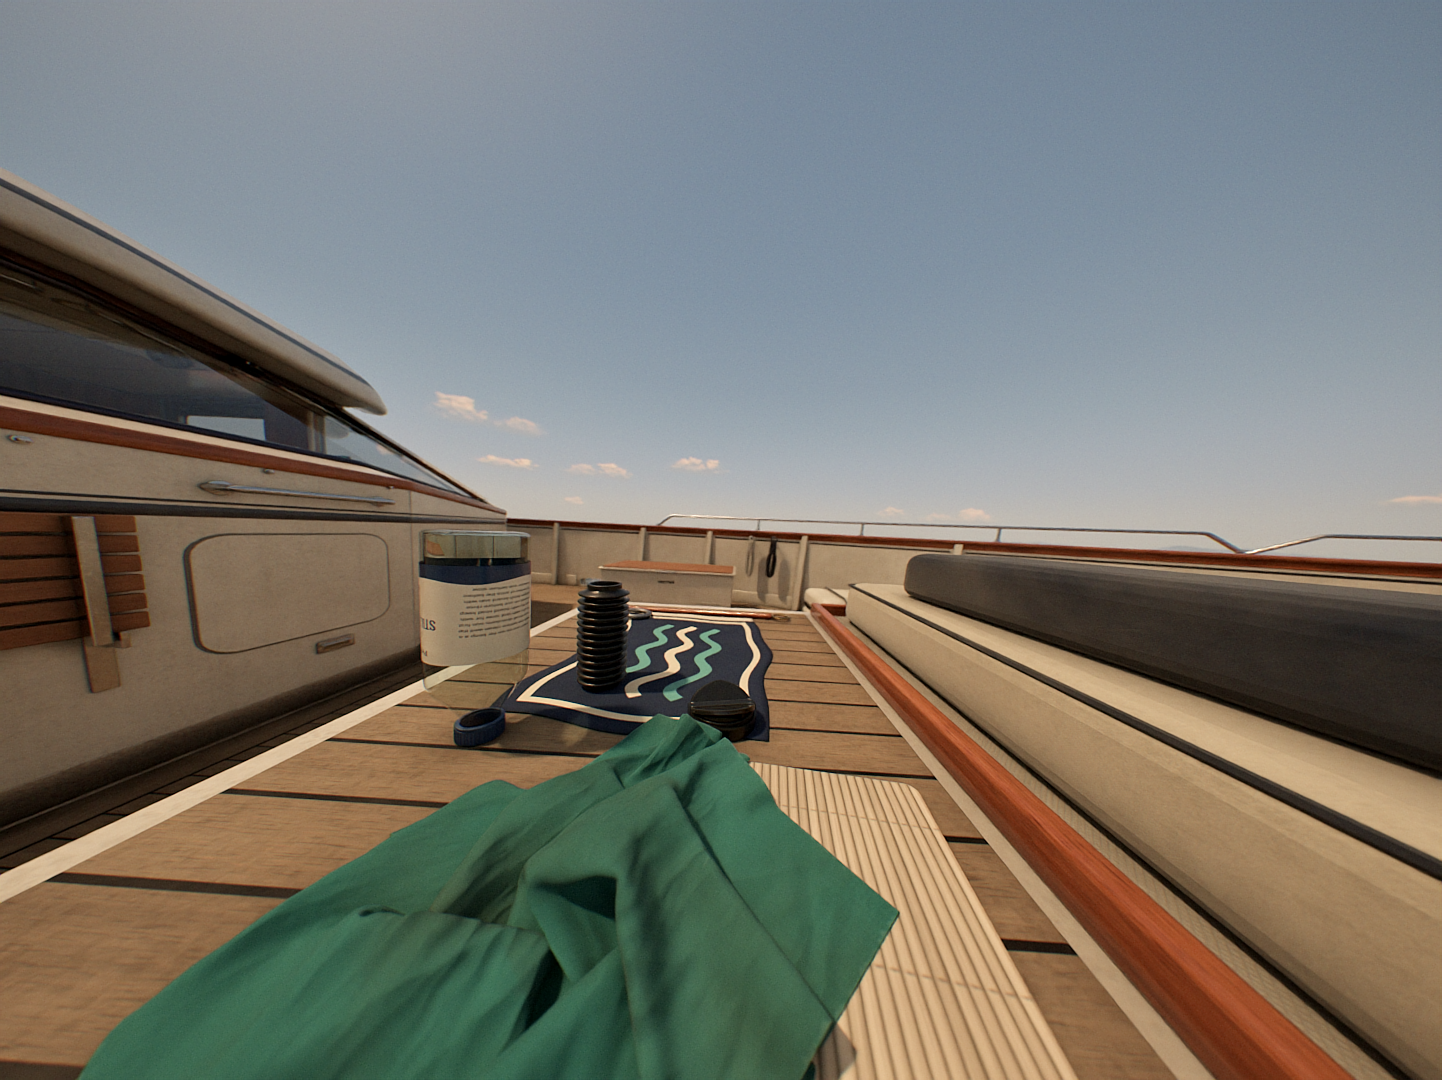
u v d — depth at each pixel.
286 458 0.939
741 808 0.206
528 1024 0.113
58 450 0.623
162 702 0.766
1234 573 1.621
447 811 0.187
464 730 0.256
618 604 0.343
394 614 1.274
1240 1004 0.114
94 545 0.636
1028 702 0.257
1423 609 0.151
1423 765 0.147
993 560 0.395
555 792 0.192
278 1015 0.105
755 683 0.391
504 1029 0.107
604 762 0.227
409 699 0.320
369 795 0.209
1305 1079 0.099
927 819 0.210
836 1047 0.114
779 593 2.790
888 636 0.496
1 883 0.154
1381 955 0.114
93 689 0.678
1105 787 0.200
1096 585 0.269
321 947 0.119
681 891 0.147
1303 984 0.130
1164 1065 0.116
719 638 0.551
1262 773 0.149
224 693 0.860
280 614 0.947
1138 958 0.137
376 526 1.180
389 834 0.184
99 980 0.122
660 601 2.324
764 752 0.270
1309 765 0.148
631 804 0.177
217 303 1.439
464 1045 0.104
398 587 1.279
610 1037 0.109
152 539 0.732
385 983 0.111
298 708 1.012
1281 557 1.532
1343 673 0.160
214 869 0.162
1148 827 0.179
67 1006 0.116
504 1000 0.112
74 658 0.658
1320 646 0.166
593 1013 0.110
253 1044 0.100
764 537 2.791
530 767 0.240
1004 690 0.280
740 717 0.318
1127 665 0.248
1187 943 0.130
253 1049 0.099
